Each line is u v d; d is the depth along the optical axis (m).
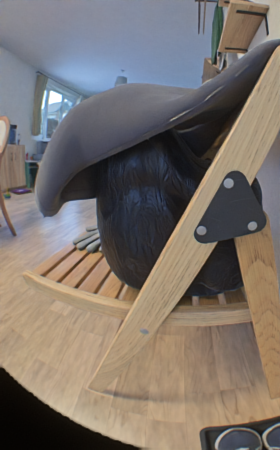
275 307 0.189
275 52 0.197
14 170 1.995
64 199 0.206
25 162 2.341
